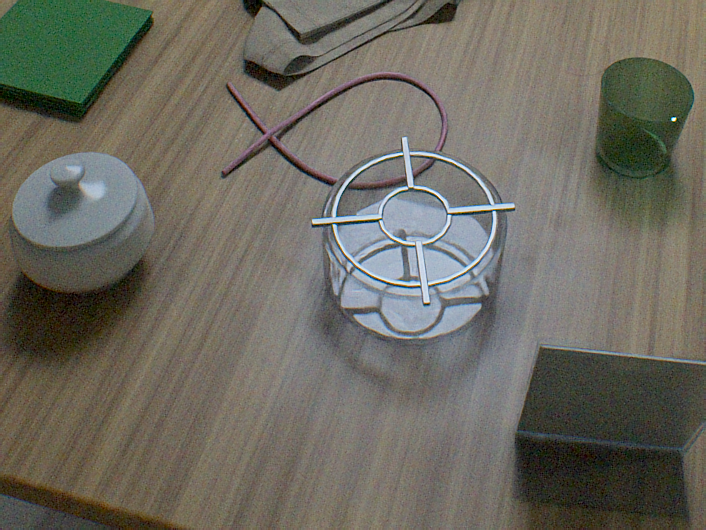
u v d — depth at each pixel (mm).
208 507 578
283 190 760
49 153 777
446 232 665
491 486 595
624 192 774
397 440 614
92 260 640
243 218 738
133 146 786
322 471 597
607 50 900
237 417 620
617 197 770
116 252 649
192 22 903
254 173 771
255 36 865
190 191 755
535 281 707
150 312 674
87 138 790
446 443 614
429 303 620
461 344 666
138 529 581
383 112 827
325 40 886
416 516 580
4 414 615
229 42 884
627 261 724
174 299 682
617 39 912
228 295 687
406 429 619
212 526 570
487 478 599
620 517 585
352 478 595
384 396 636
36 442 602
